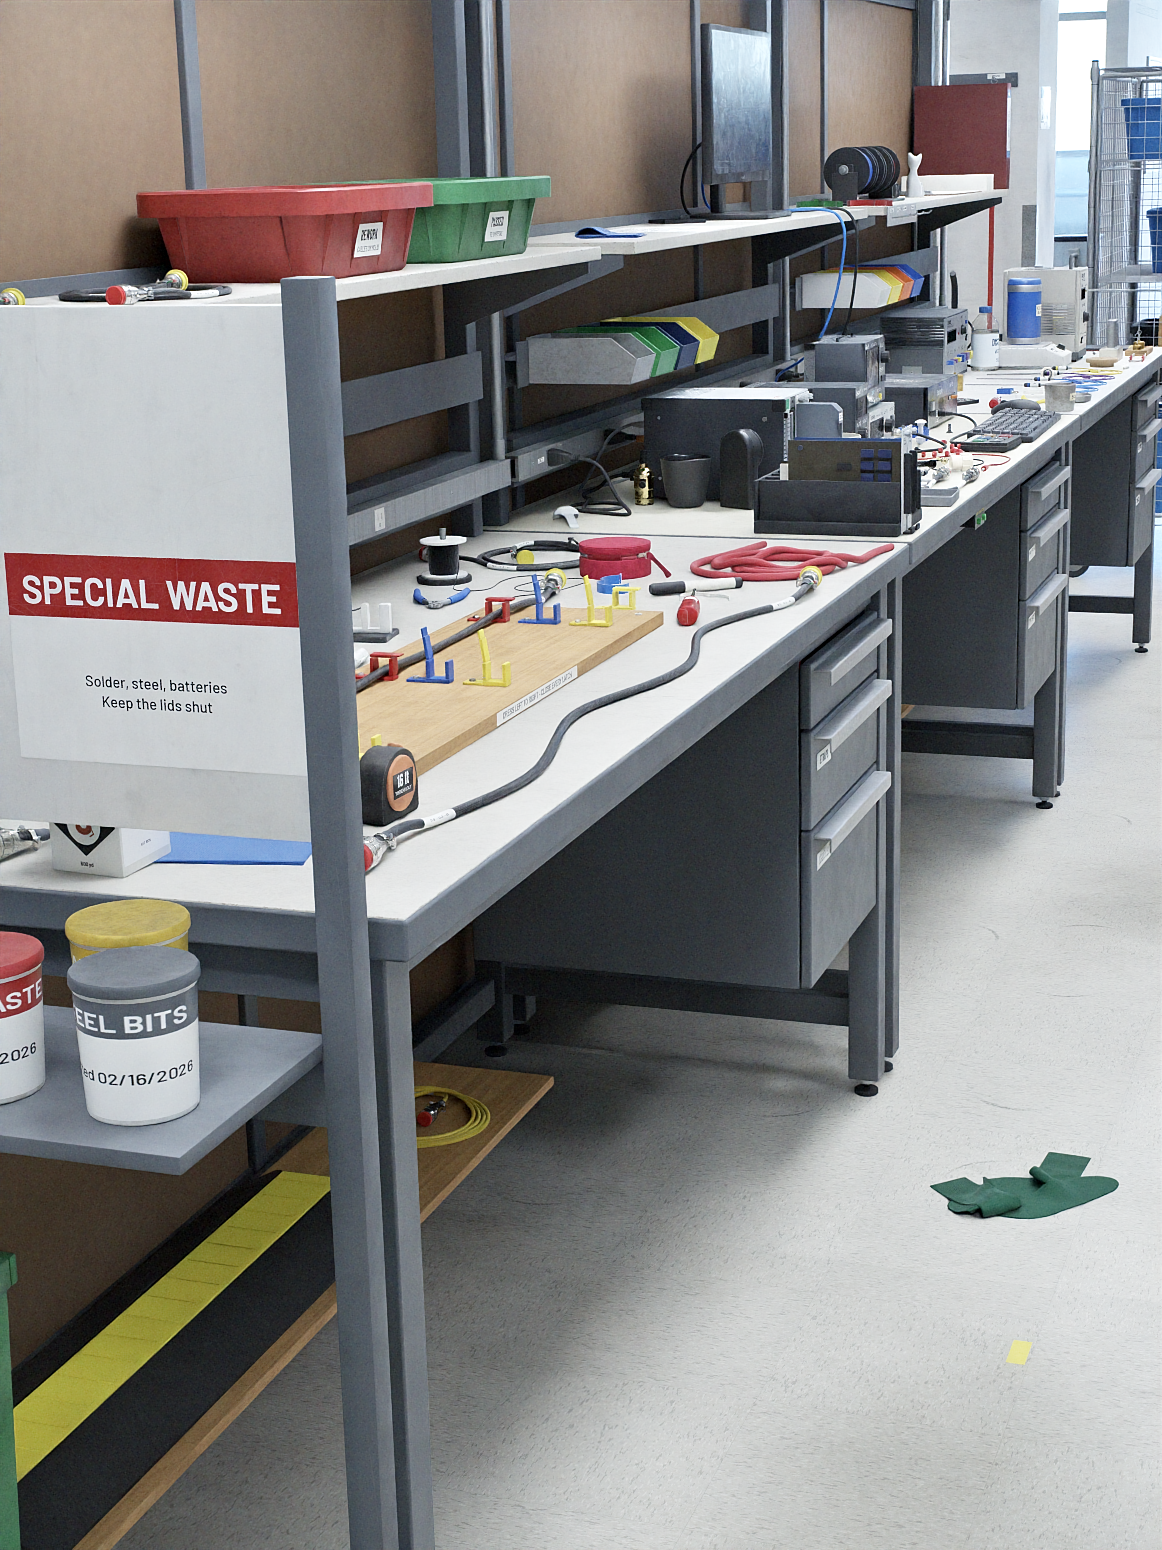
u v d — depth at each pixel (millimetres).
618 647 3011
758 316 5372
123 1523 2482
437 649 2947
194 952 2103
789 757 3402
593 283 4593
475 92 3882
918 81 7158
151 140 3021
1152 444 7060
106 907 1958
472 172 3916
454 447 3913
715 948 3511
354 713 1901
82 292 2733
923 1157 3711
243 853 2181
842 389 4647
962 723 5746
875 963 3883
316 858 1915
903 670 5200
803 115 5966
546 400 4392
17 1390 2688
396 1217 2084
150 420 1882
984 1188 3558
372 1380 2018
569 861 3556
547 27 4286
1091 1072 4028
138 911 1946
